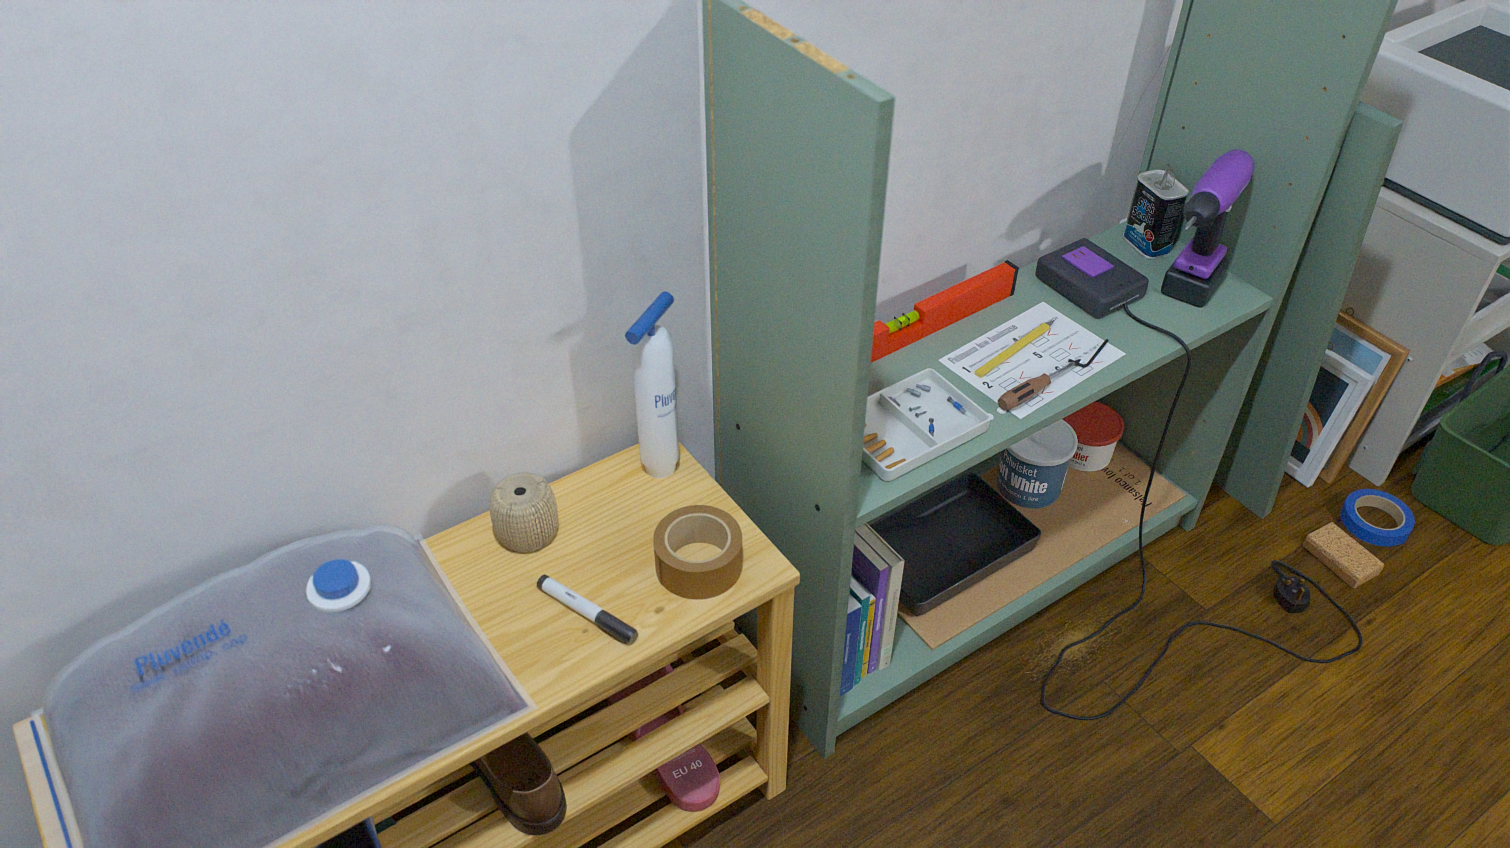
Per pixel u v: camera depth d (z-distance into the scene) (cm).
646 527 139.6
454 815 136.4
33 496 109.5
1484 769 170.3
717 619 130.1
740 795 159.7
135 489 115.2
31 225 95.7
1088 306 165.6
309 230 110.0
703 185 134.8
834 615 148.6
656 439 140.2
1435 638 187.2
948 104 150.8
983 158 161.2
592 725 145.2
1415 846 161.6
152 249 102.5
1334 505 208.2
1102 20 158.8
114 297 103.0
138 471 114.3
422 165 112.8
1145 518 194.4
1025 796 166.9
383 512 135.5
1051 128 166.1
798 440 137.8
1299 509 207.4
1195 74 165.9
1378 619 189.9
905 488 141.6
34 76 89.7
